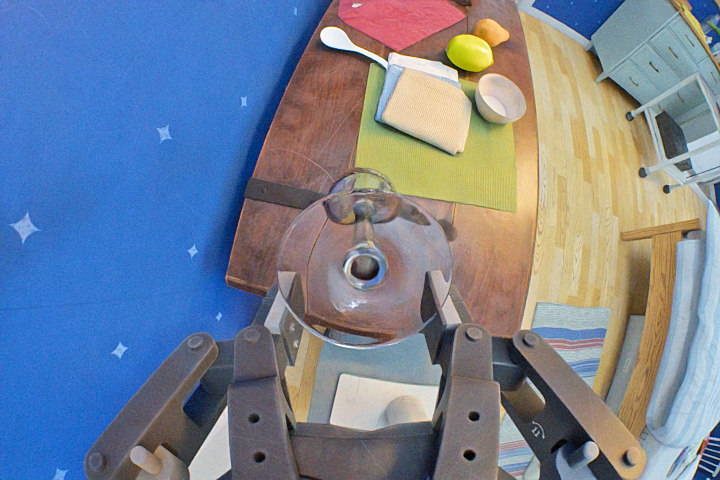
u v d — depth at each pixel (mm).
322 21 428
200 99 262
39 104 62
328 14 432
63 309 114
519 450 771
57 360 96
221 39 248
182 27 176
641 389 534
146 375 232
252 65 350
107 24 89
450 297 94
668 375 405
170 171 250
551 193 930
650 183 987
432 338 87
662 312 567
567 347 841
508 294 369
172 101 215
